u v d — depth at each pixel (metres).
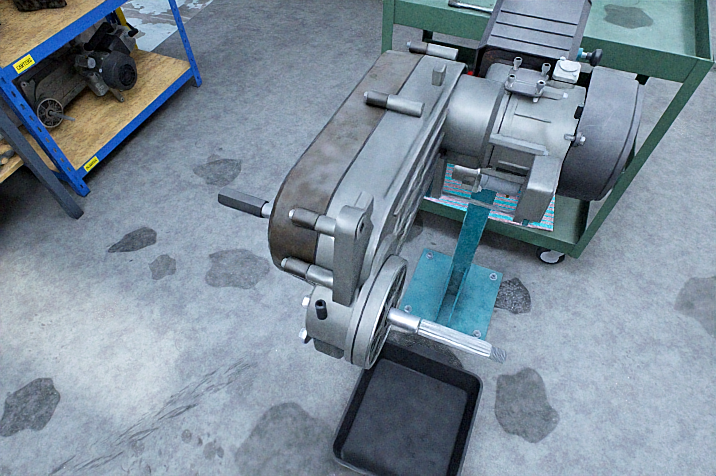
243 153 2.030
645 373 1.414
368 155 0.463
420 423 1.330
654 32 1.093
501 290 1.595
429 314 1.533
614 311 1.542
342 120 0.506
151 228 1.782
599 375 1.412
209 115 2.192
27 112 1.552
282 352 1.470
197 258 1.694
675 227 1.752
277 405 1.370
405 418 1.339
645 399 1.367
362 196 0.402
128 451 1.298
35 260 1.698
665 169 1.938
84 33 2.137
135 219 1.810
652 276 1.623
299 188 0.442
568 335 1.493
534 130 0.537
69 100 1.967
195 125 2.149
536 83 0.541
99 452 1.298
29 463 1.283
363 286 0.425
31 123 1.577
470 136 0.579
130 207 1.848
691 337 1.483
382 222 0.416
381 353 1.424
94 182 1.935
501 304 1.564
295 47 2.538
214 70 2.415
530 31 0.587
